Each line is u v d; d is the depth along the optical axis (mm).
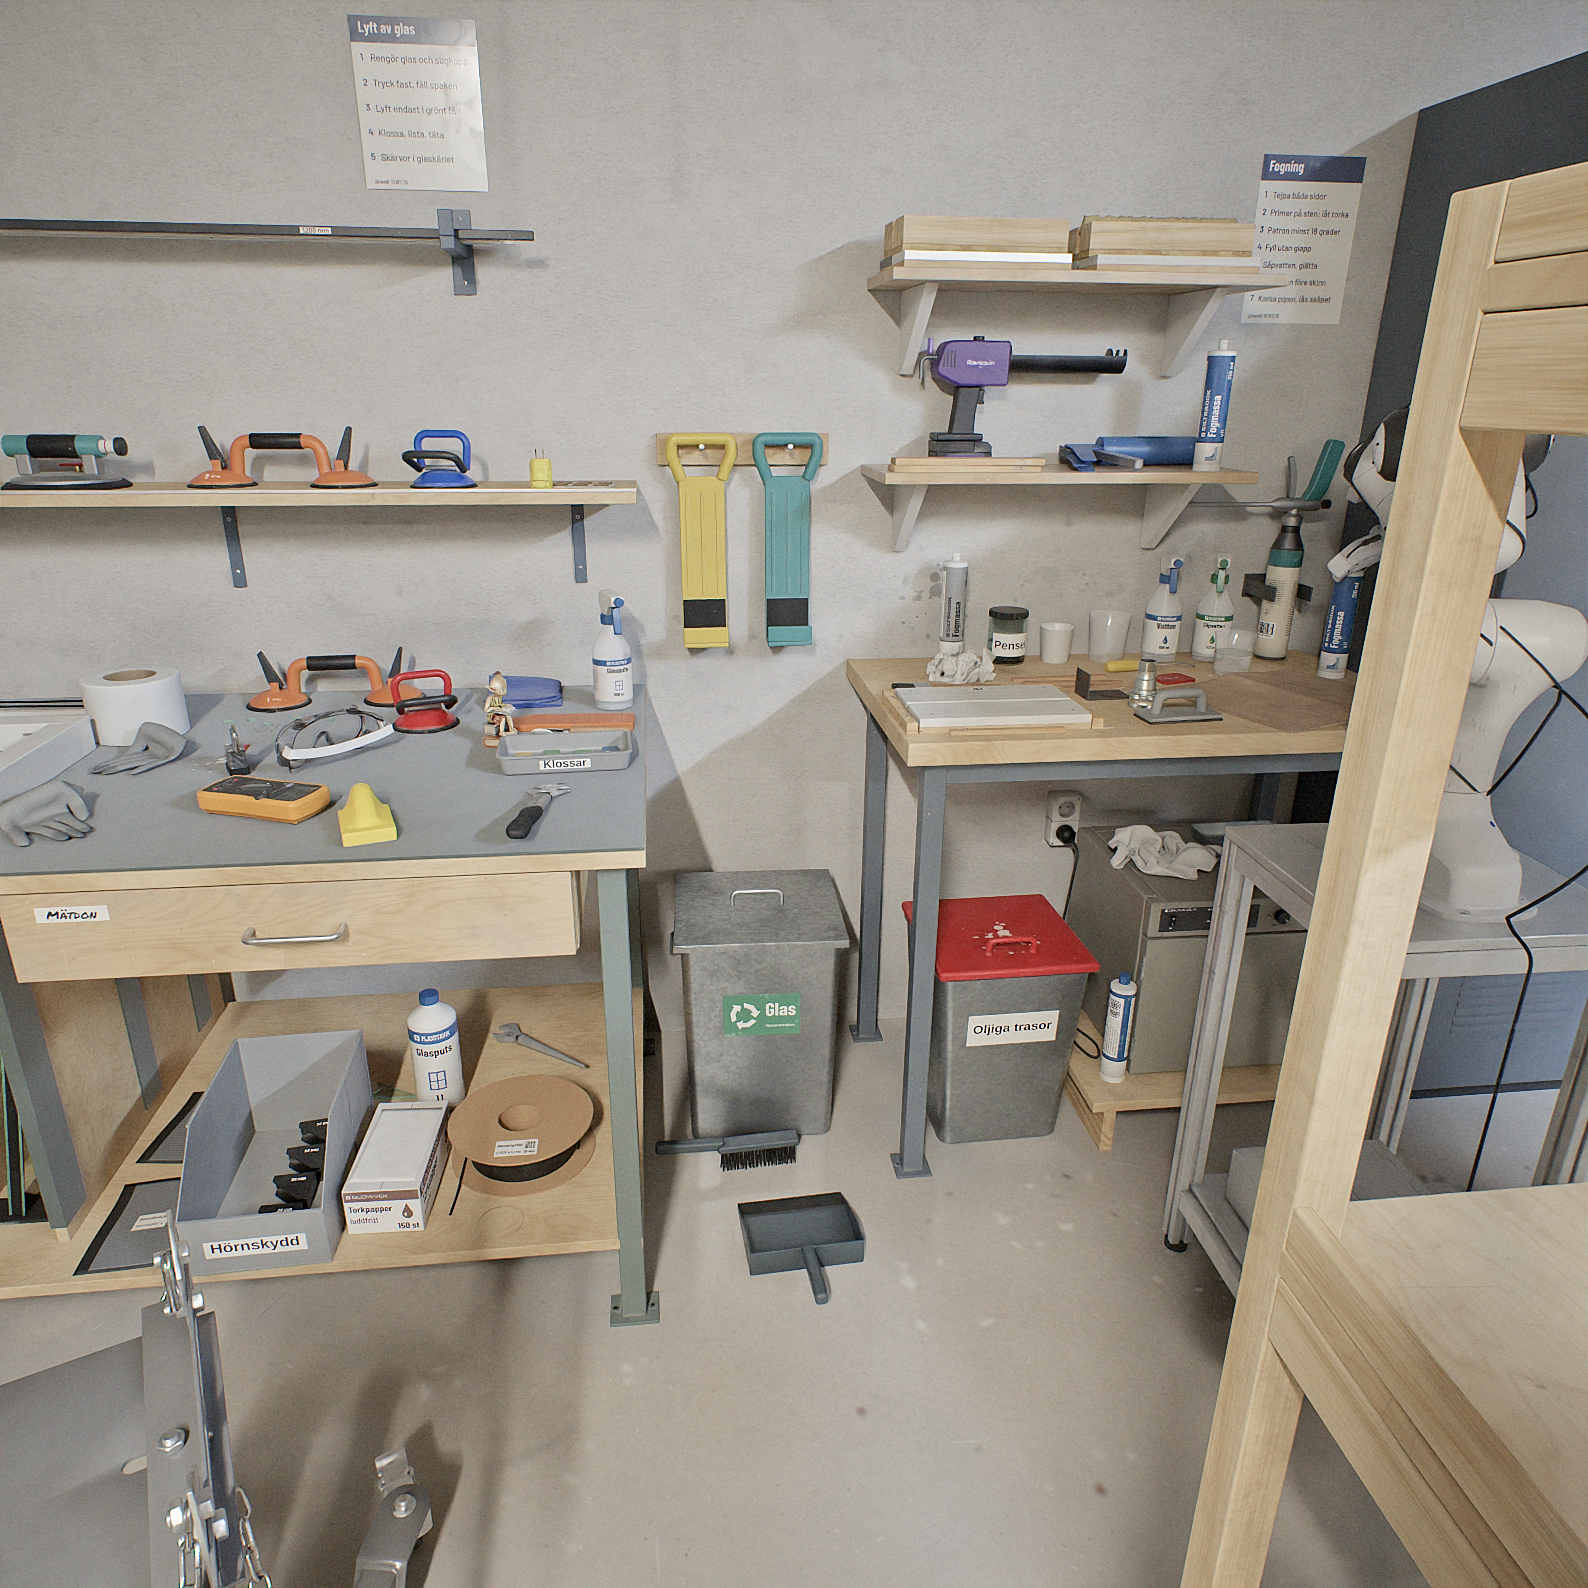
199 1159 1741
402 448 2115
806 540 2226
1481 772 1451
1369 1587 1426
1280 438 2309
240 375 2039
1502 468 473
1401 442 1541
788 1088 2223
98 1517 728
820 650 2352
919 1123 2130
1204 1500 724
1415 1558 516
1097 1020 2385
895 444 2221
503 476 2154
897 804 2500
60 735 1768
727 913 2196
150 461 2071
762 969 2114
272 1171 1902
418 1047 2007
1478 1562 475
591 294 2060
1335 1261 571
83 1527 721
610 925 1568
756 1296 1874
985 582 2343
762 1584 1425
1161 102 2060
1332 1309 574
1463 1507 483
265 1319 1821
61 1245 1742
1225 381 2047
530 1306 1850
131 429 2049
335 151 1933
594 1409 1666
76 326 1980
